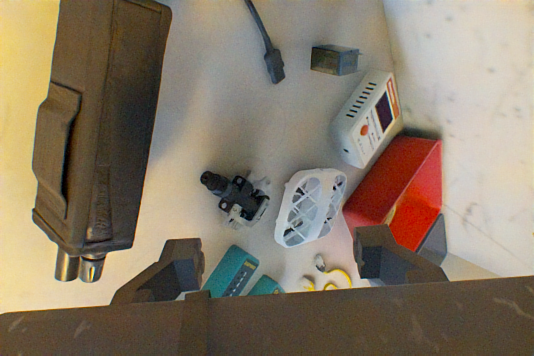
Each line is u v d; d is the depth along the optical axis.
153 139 0.316
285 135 0.440
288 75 0.407
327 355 0.101
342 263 0.695
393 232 0.764
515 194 0.644
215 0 0.311
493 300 0.113
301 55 0.410
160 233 0.358
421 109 0.618
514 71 0.457
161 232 0.359
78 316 0.119
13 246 0.266
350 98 0.508
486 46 0.454
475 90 0.517
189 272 0.158
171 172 0.342
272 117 0.413
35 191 0.264
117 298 0.136
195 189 0.370
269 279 0.504
